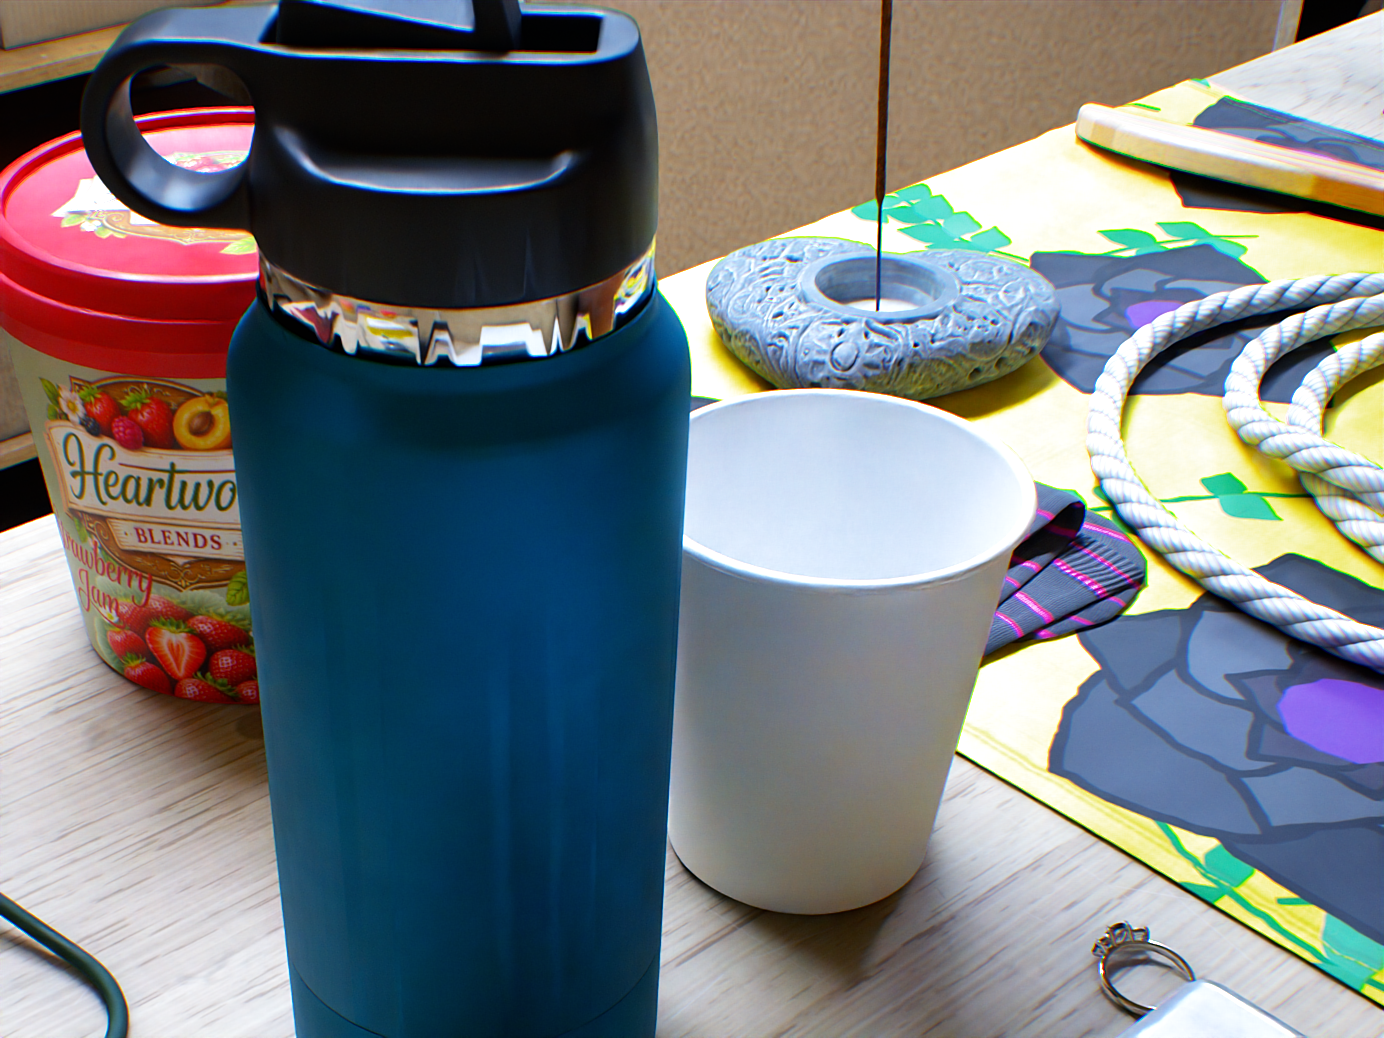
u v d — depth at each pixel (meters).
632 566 0.301
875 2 2.031
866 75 2.062
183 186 0.292
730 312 0.622
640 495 0.294
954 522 0.420
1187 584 0.530
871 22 2.039
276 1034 0.400
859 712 0.386
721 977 0.413
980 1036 0.399
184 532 0.454
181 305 0.416
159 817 0.455
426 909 0.329
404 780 0.313
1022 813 0.456
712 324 0.639
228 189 0.287
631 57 0.269
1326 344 0.643
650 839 0.344
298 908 0.351
